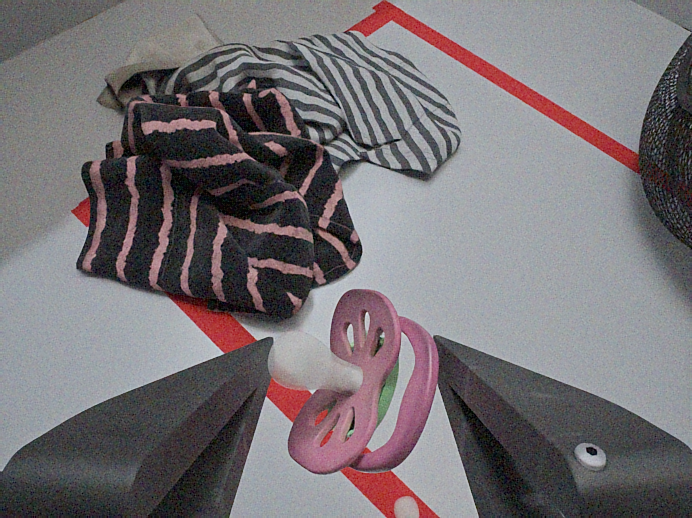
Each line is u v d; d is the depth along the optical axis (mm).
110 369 377
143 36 565
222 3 603
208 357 387
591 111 553
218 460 110
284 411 371
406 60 571
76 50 547
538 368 401
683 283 450
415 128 505
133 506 67
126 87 507
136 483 67
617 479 67
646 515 66
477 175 496
